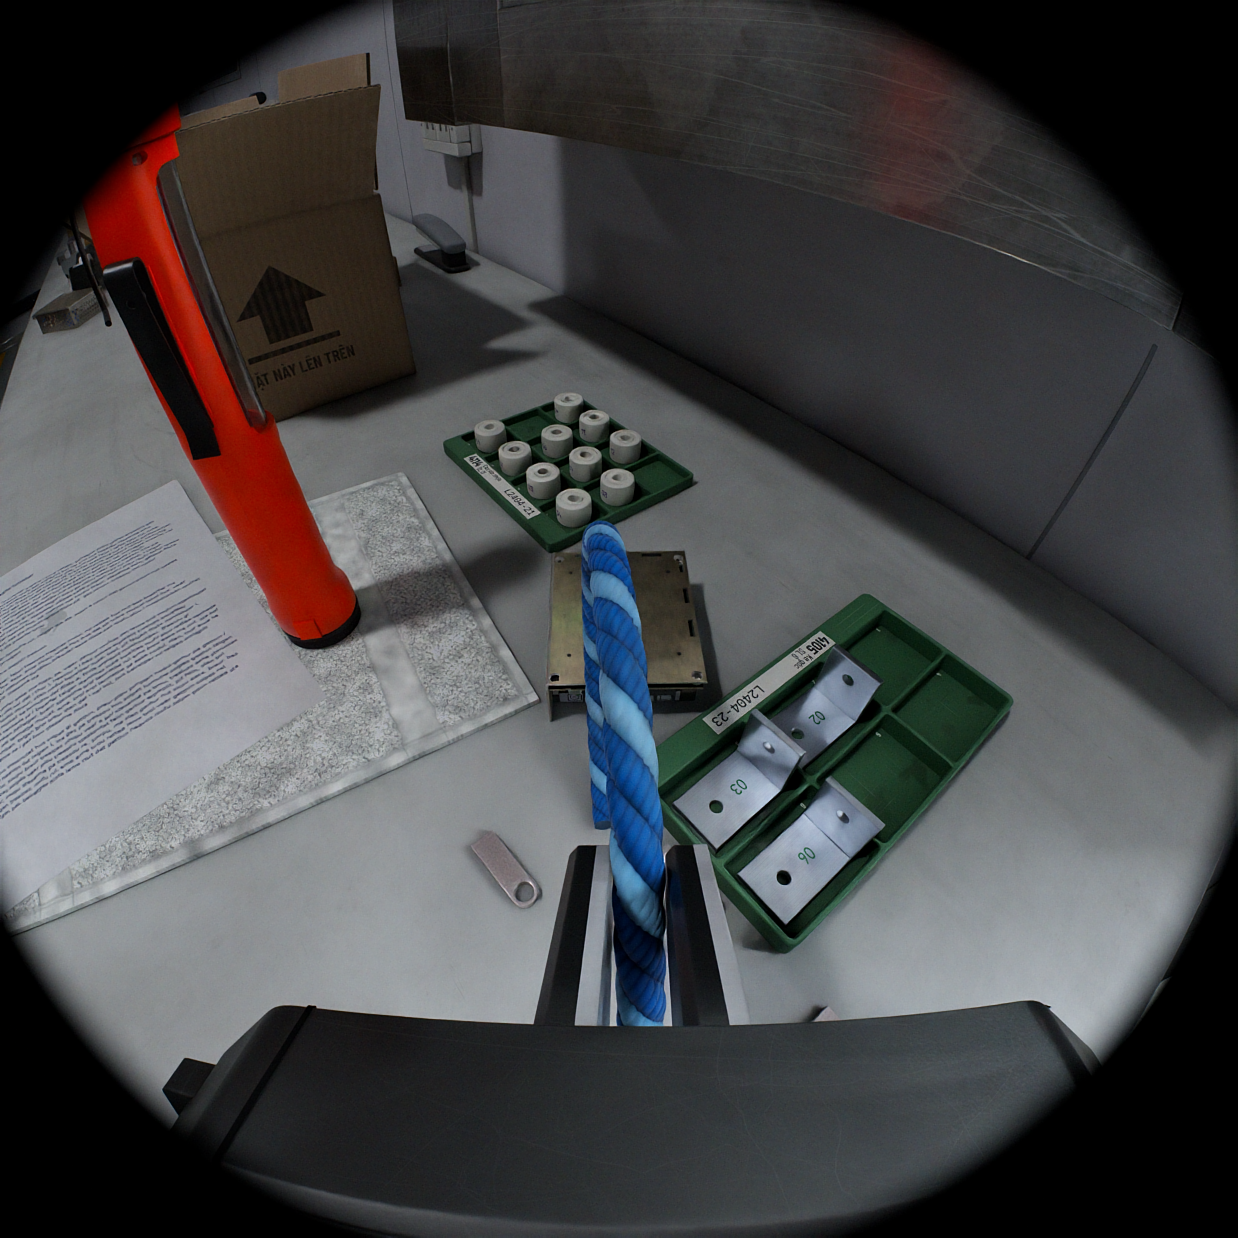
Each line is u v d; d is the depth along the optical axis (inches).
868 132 7.90
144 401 22.54
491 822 11.05
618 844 4.52
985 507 16.94
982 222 7.32
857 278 16.86
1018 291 13.38
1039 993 8.80
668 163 20.31
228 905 9.85
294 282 18.27
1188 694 12.86
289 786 11.26
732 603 14.85
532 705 12.78
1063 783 11.44
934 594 15.11
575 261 27.62
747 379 22.48
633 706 4.81
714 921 3.77
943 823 10.97
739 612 14.65
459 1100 2.06
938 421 16.96
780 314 19.81
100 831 10.40
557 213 26.92
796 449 19.60
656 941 4.62
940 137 7.12
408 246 35.66
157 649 13.48
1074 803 11.13
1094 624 14.43
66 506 17.80
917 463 18.21
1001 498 16.39
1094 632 14.24
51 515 17.51
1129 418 12.56
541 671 13.41
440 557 15.71
